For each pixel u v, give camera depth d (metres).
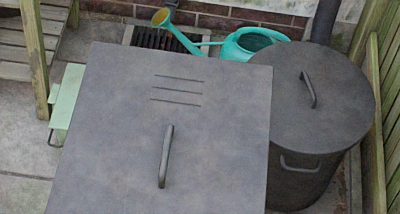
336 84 1.992
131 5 2.569
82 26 2.576
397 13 2.157
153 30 2.537
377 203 1.996
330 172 2.049
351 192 2.256
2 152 2.219
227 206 1.270
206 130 1.367
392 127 2.038
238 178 1.308
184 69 1.456
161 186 1.273
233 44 2.285
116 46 1.476
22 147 2.237
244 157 1.338
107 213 1.238
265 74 1.469
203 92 1.424
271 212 2.182
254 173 1.318
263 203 1.281
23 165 2.198
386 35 2.254
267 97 1.432
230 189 1.292
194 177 1.300
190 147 1.339
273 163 1.978
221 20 2.582
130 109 1.380
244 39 2.394
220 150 1.342
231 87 1.439
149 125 1.361
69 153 1.305
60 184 1.264
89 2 2.577
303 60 2.036
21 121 2.297
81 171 1.284
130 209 1.247
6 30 2.266
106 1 2.567
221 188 1.291
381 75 2.247
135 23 2.548
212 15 2.572
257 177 1.313
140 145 1.331
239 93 1.431
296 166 1.953
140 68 1.446
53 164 2.210
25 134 2.268
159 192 1.274
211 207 1.265
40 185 2.160
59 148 2.248
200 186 1.289
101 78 1.420
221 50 2.316
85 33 2.557
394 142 1.998
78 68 2.196
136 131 1.350
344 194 2.236
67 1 2.371
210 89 1.430
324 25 2.403
